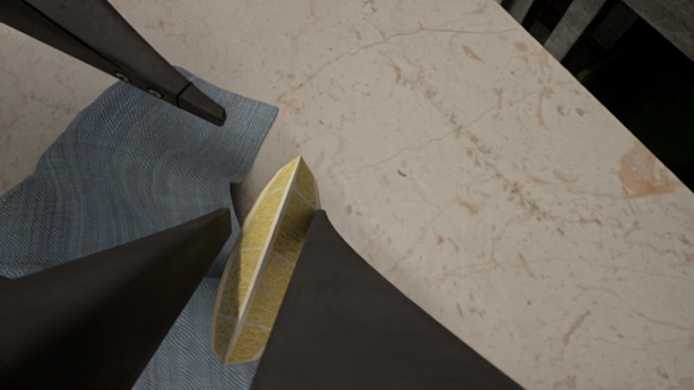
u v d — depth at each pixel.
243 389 0.225
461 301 0.239
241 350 0.100
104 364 0.064
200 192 0.230
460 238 0.253
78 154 0.252
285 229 0.114
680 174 0.751
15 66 0.324
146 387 0.226
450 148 0.276
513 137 0.277
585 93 0.286
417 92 0.294
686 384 0.217
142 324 0.076
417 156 0.275
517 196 0.261
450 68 0.300
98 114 0.253
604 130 0.275
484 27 0.312
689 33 0.364
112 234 0.260
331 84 0.301
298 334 0.053
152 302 0.079
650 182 0.260
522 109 0.284
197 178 0.232
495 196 0.262
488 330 0.233
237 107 0.296
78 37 0.092
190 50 0.320
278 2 0.333
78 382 0.058
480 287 0.242
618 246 0.246
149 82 0.100
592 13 0.473
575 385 0.220
